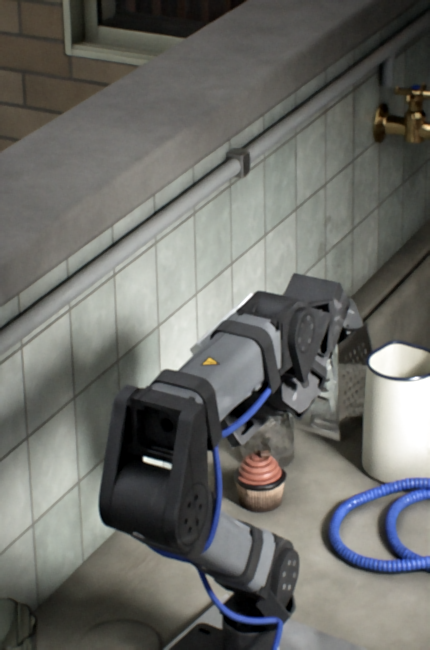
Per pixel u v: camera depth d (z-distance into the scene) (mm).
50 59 3660
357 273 2894
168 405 1724
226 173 2385
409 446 2362
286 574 1957
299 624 2093
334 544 2248
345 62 2725
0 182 2161
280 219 2606
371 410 2372
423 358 2412
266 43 2594
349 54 2734
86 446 2212
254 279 2560
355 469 2427
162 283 2321
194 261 2390
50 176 2173
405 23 2912
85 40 3660
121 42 3624
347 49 2699
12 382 2042
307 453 2467
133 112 2359
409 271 2978
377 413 2363
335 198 2770
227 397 1793
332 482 2400
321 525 2310
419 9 2956
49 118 3709
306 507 2348
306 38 2609
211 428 1760
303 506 2350
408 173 3024
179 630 2122
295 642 2063
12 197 2120
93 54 3609
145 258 2271
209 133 2350
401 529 2296
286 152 2590
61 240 2069
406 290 2910
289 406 1939
